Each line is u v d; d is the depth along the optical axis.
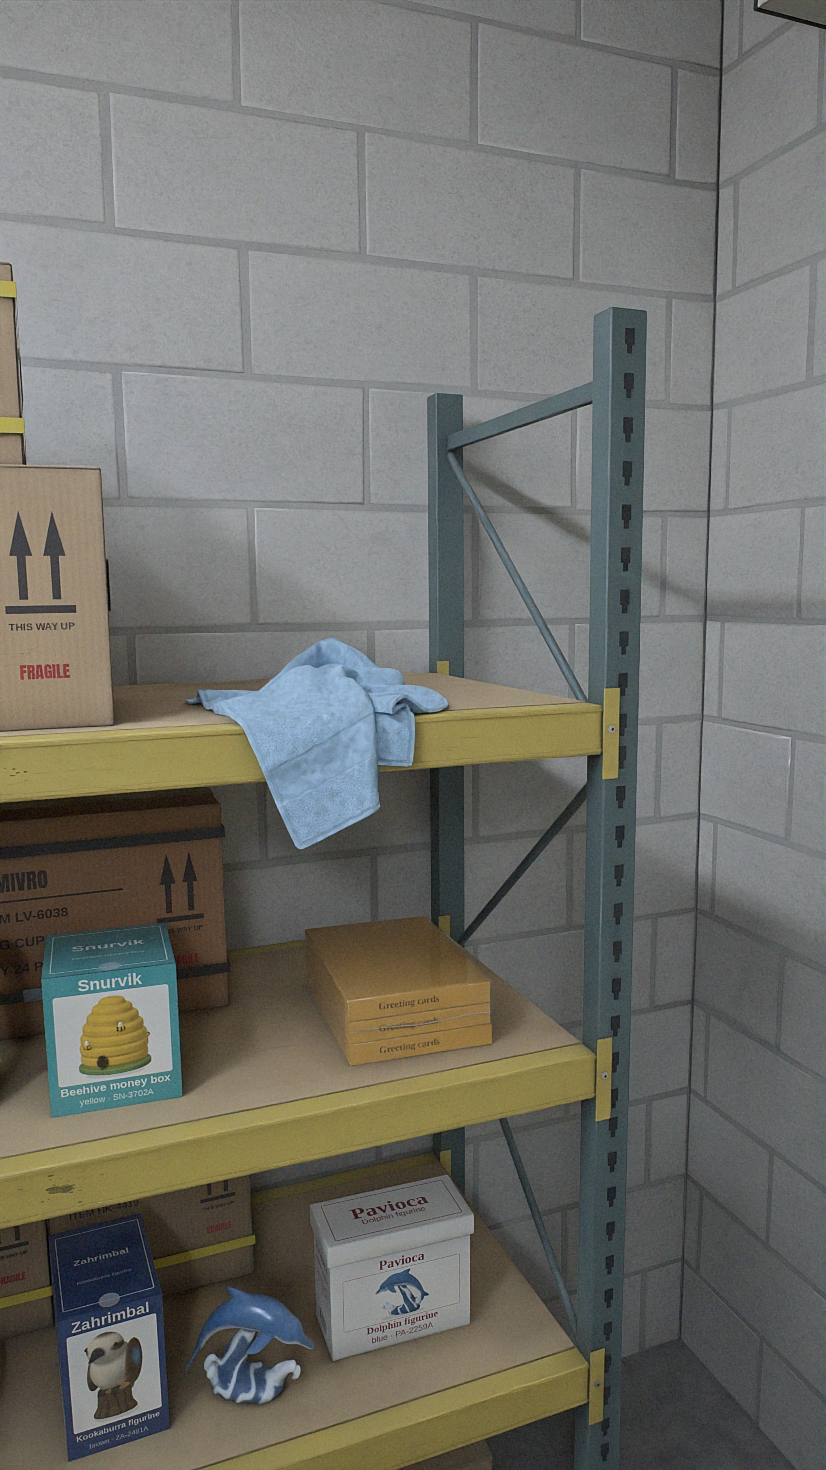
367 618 1.680
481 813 1.810
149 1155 1.054
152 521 1.531
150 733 0.996
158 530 1.536
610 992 1.243
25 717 1.010
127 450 1.503
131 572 1.530
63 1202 1.027
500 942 1.862
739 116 1.750
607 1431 1.341
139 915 1.344
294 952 1.614
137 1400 1.196
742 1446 1.890
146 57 1.439
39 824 1.281
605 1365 1.323
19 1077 1.202
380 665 1.700
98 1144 1.056
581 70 1.687
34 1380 1.296
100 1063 1.117
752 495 1.785
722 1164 1.988
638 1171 2.059
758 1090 1.872
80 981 1.097
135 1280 1.212
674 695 1.930
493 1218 1.941
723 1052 1.964
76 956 1.150
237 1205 1.476
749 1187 1.914
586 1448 1.340
